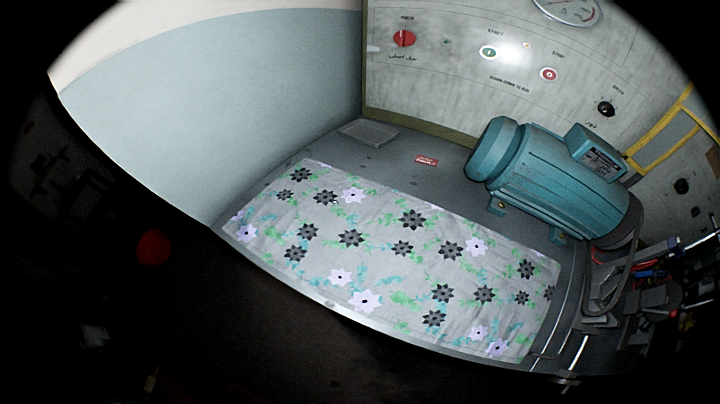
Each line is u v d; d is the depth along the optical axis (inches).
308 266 11.65
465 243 12.58
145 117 5.08
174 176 8.89
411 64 12.47
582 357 5.90
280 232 12.86
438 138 19.13
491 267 11.56
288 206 14.03
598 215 7.76
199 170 10.40
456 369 29.05
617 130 6.49
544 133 8.66
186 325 31.76
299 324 36.04
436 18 6.99
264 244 12.35
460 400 22.84
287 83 11.38
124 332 23.26
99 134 3.17
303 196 14.54
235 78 7.92
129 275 36.35
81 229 28.25
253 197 14.54
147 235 41.34
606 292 8.35
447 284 11.03
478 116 14.44
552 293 10.06
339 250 12.28
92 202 32.27
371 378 28.72
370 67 14.35
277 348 32.12
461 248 12.38
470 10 5.10
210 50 5.02
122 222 47.68
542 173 8.61
